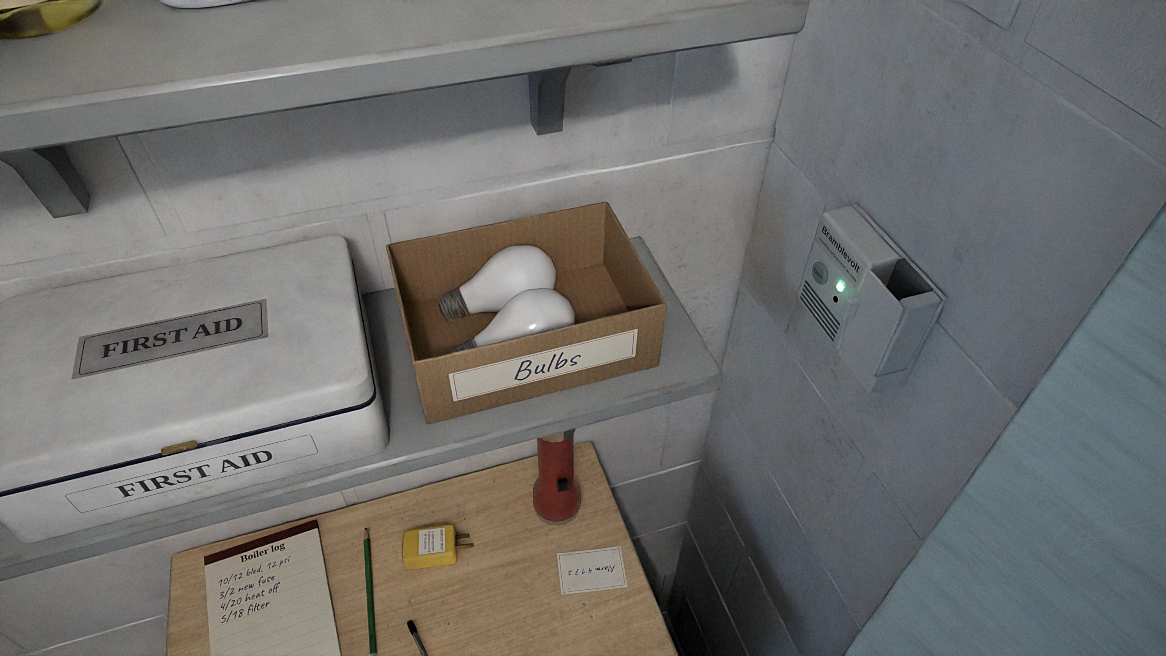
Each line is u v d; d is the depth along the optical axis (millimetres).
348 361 527
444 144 619
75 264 592
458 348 610
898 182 567
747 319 874
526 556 878
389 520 908
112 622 944
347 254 607
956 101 494
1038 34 426
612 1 393
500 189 672
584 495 935
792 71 669
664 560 1363
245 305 564
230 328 547
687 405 1019
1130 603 213
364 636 812
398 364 636
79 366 521
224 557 863
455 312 649
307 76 345
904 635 312
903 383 611
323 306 564
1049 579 234
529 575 862
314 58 346
